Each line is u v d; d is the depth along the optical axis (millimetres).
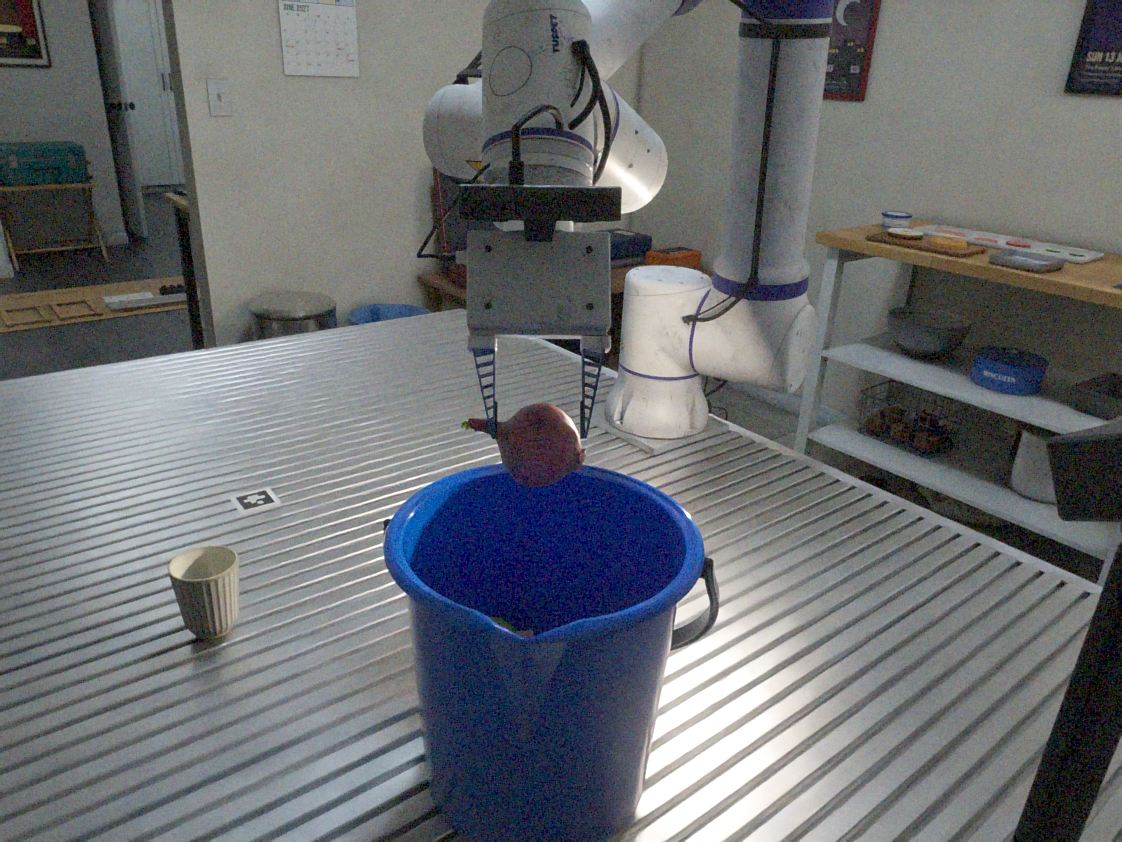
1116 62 2393
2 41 5213
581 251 700
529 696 616
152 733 826
